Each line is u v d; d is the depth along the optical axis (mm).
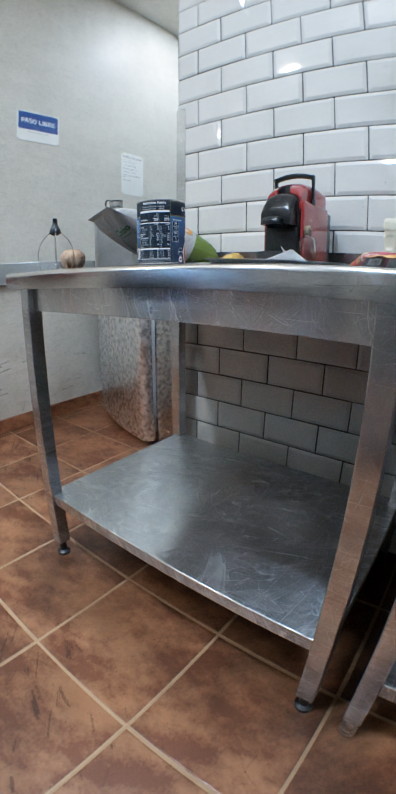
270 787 542
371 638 866
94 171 2245
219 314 610
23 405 2247
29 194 1959
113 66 2106
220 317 610
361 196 975
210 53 1103
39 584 1070
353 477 516
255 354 1341
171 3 1993
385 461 495
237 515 1046
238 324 593
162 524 1008
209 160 1240
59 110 1934
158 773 576
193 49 1137
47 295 904
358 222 1001
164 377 1920
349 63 863
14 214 1924
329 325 502
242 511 1064
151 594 1058
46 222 2090
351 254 1026
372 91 855
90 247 2375
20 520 1375
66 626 927
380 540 909
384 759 563
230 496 1139
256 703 724
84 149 2144
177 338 1445
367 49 814
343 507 1063
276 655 846
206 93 1165
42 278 823
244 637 906
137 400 1954
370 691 561
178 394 1512
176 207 627
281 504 1092
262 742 634
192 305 639
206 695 748
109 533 982
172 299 662
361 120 901
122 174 2416
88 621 950
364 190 962
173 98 2577
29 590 1043
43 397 1039
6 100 1681
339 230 1047
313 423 1264
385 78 818
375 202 954
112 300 759
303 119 1000
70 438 2109
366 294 419
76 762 586
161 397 1944
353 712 595
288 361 1265
